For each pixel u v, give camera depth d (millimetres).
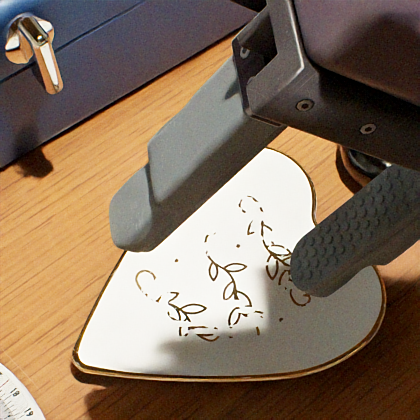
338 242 378
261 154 502
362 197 373
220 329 470
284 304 475
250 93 279
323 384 465
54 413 462
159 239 343
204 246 488
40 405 464
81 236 498
